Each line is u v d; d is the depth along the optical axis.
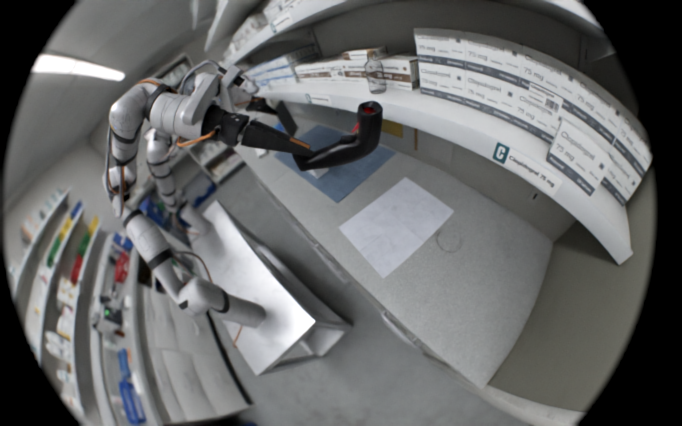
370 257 0.489
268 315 0.609
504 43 0.109
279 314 0.602
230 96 0.238
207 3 0.457
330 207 0.635
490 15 0.130
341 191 0.662
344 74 0.431
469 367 0.240
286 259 1.639
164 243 0.370
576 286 0.115
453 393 0.627
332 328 0.762
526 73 0.114
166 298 1.024
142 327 0.618
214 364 0.930
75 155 0.755
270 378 1.012
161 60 1.374
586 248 0.122
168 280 0.355
